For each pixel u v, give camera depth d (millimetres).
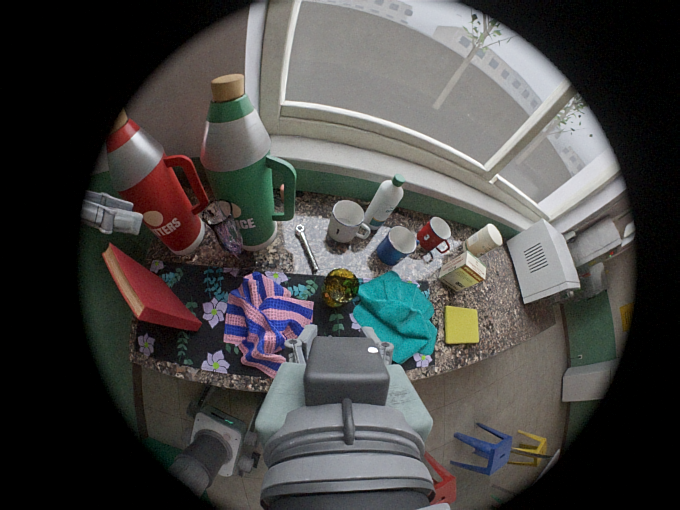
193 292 358
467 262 485
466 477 896
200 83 199
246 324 341
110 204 91
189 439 424
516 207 789
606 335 1318
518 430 1223
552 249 570
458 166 604
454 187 627
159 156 181
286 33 197
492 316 615
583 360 1683
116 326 489
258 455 676
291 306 409
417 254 606
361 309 472
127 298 148
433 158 579
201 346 321
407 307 467
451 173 637
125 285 152
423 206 686
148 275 255
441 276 583
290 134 477
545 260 606
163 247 361
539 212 820
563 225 796
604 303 1500
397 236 559
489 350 551
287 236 495
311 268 482
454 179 656
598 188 471
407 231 523
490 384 1380
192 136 315
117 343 469
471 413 1211
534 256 667
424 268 593
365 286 501
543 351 1843
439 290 578
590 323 1744
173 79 155
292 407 60
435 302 555
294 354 129
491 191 706
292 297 437
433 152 568
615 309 1230
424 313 518
